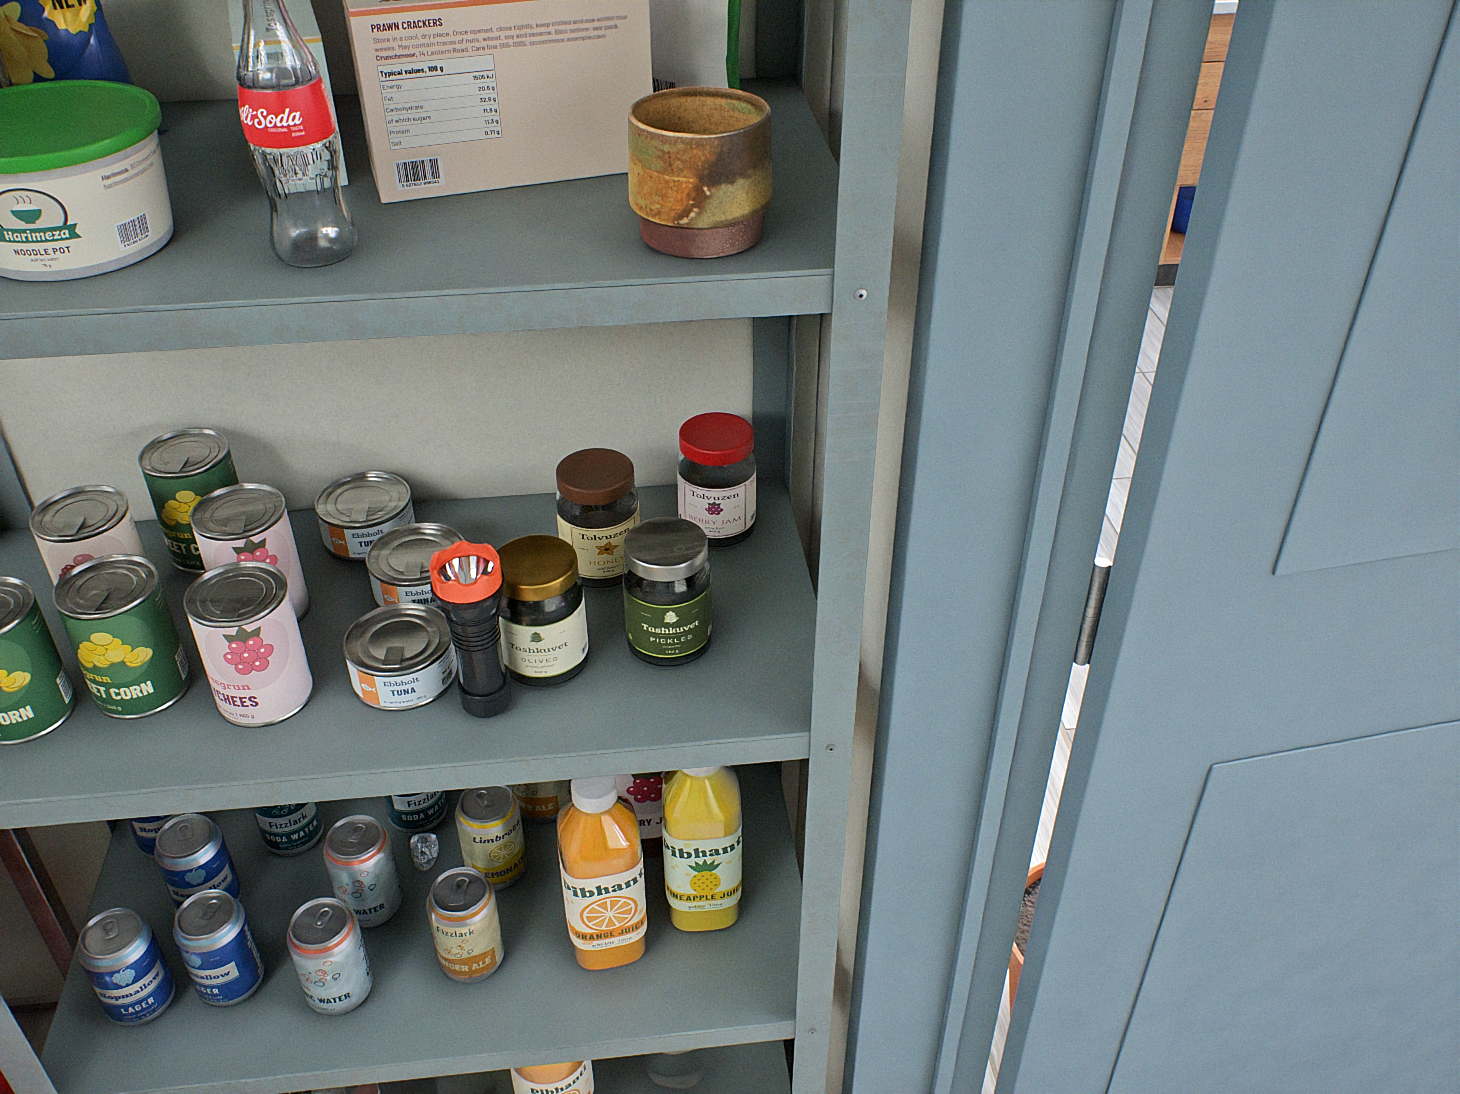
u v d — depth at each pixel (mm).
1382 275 818
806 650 1123
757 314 816
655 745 1036
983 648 1016
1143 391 3289
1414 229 802
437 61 838
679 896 1332
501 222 857
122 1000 1248
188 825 1341
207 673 1037
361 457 1267
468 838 1358
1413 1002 1418
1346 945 1312
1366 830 1194
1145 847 1138
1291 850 1186
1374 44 725
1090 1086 1376
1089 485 931
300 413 1230
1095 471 924
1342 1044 1441
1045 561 955
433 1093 1667
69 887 1583
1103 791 1077
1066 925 1183
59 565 1087
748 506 1216
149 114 788
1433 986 1406
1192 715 1043
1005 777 1094
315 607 1169
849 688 1018
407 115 852
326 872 1434
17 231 766
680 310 808
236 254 820
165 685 1058
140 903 1402
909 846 1151
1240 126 742
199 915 1254
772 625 1149
